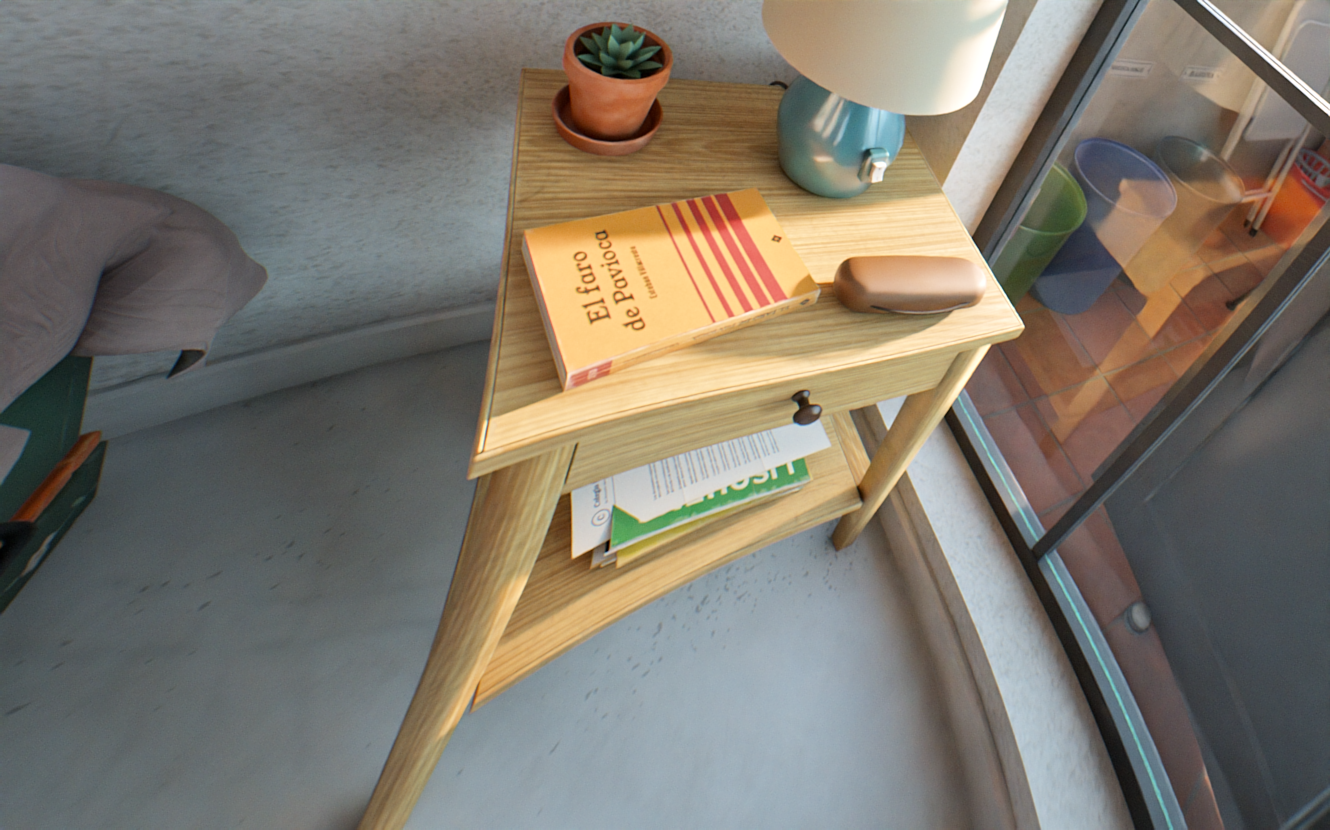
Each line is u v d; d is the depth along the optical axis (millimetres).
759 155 683
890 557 848
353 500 666
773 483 710
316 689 586
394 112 623
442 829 560
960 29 594
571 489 432
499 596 448
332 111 594
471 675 485
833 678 709
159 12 505
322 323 702
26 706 557
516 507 405
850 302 561
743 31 838
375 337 732
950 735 716
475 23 624
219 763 556
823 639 733
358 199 649
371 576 634
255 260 633
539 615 557
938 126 903
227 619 599
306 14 545
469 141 681
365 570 636
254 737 566
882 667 737
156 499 636
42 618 583
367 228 670
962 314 645
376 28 577
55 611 586
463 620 440
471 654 469
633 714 629
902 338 581
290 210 623
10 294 434
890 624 777
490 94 669
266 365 687
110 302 481
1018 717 677
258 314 664
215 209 594
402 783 515
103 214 457
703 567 629
